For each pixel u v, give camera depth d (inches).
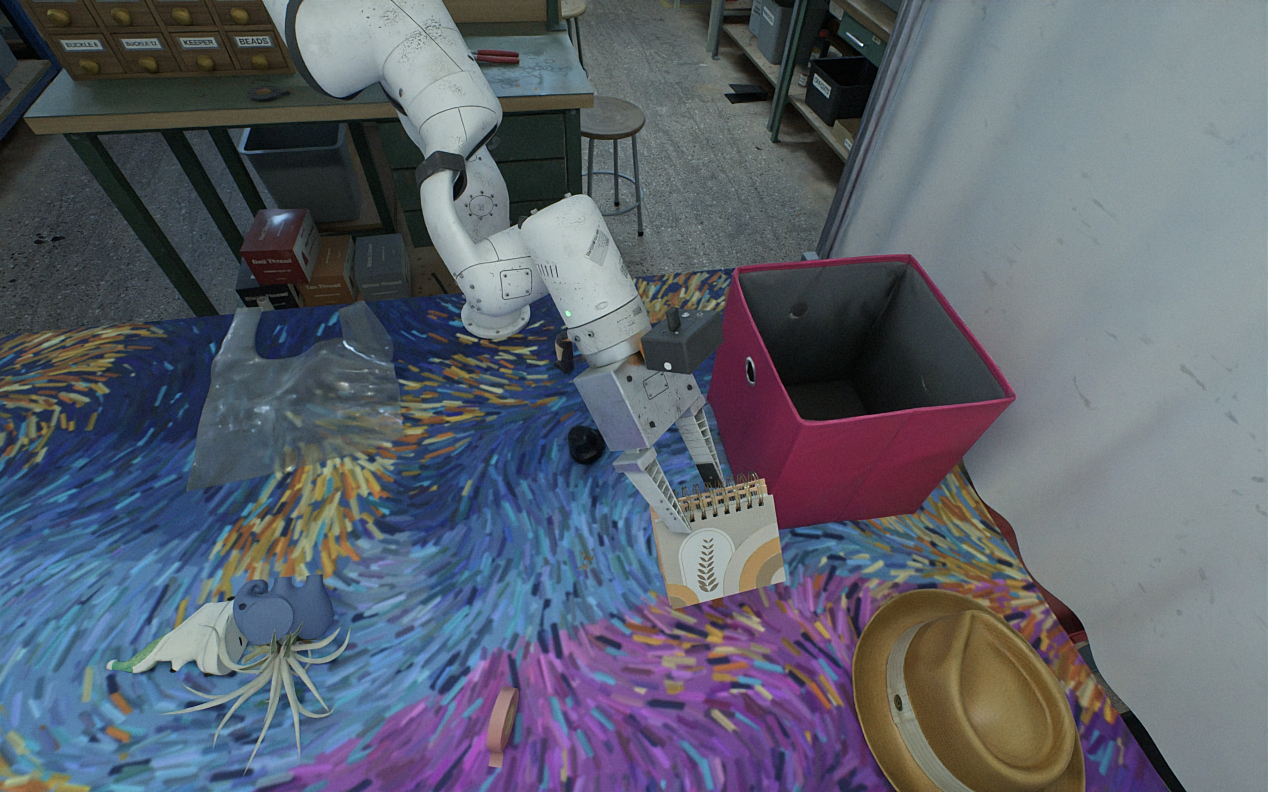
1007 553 33.58
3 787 23.61
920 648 27.05
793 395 39.48
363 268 73.33
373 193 80.98
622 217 105.21
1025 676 25.58
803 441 25.67
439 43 20.71
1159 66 23.53
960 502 35.56
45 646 26.97
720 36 164.92
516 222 67.44
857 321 36.15
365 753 25.23
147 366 37.70
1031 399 31.67
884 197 42.67
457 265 21.32
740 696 27.75
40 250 88.70
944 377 31.10
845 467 28.54
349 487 33.25
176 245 91.67
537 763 25.45
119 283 85.44
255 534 31.09
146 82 52.03
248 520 31.56
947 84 35.44
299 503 32.40
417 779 24.77
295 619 25.81
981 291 34.05
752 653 29.04
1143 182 24.95
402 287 75.25
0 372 36.57
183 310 82.93
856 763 26.32
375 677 27.14
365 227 86.19
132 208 55.40
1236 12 21.05
